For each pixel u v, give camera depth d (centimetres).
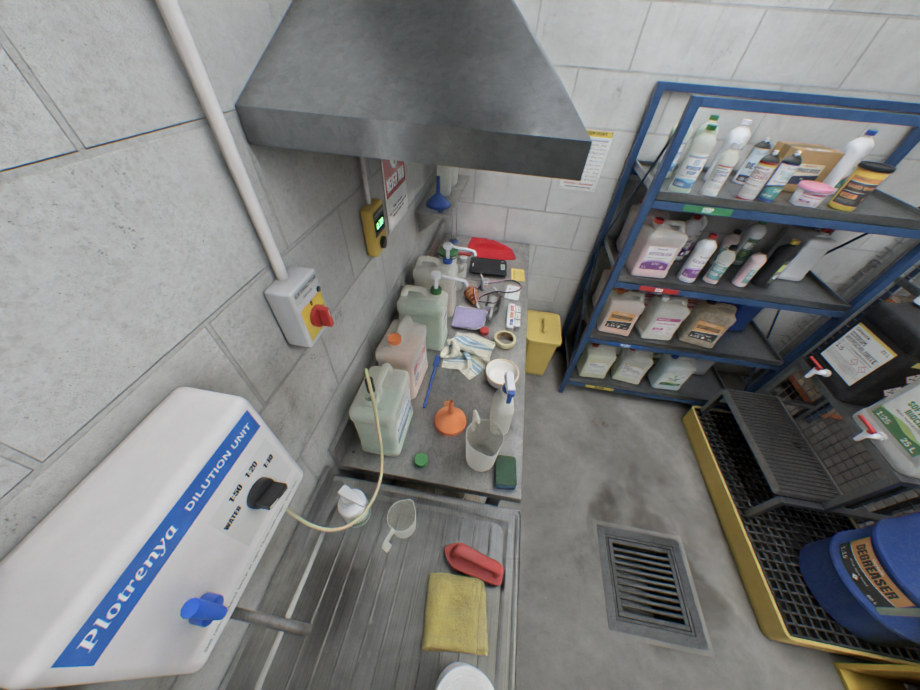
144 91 35.2
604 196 182.9
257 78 47.8
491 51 48.4
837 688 134.3
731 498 173.8
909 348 127.8
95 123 31.5
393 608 77.2
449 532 89.4
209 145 43.5
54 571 28.6
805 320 216.9
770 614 142.3
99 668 29.4
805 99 138.7
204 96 39.8
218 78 43.3
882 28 124.1
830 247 157.3
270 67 48.5
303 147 48.7
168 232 39.9
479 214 202.3
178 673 39.1
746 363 188.9
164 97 37.2
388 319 131.1
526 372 247.2
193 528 37.3
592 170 174.3
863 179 125.6
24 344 29.0
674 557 165.3
